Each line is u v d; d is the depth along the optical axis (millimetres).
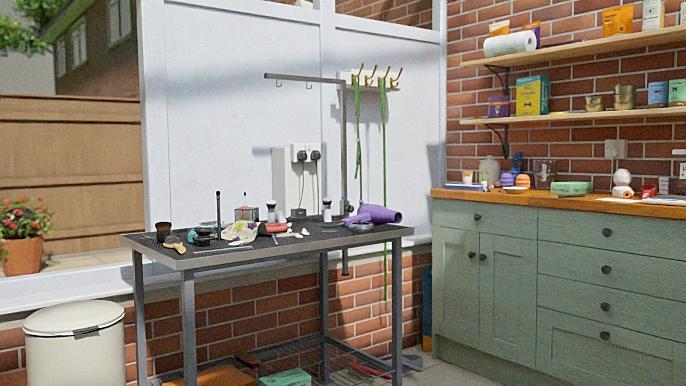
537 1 2664
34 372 1579
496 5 2860
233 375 1984
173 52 2197
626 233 1943
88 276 2029
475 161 3025
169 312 2109
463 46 3049
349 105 2764
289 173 2417
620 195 2185
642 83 2290
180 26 2209
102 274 2059
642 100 2293
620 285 1970
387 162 2945
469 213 2517
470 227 2517
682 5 2055
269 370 2028
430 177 3159
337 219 2326
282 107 2523
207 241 1725
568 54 2441
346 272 2478
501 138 2826
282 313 2429
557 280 2173
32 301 1824
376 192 2908
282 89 2518
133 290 1987
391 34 2897
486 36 2919
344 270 2473
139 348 1984
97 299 1927
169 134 2204
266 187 2493
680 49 2171
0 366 1771
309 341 2457
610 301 2003
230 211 2388
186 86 2237
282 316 2429
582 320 2096
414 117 3053
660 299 1862
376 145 2890
